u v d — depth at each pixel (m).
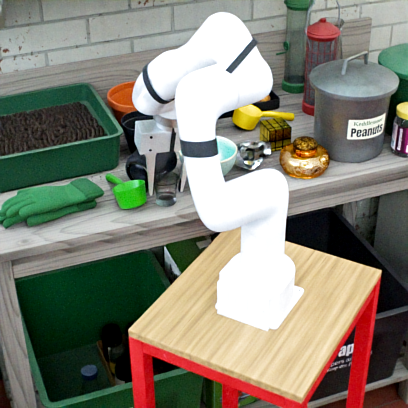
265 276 1.493
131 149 1.925
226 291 1.497
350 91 1.793
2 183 1.793
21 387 1.858
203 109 1.296
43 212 1.666
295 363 1.424
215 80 1.305
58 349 2.453
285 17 2.244
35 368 2.005
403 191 2.444
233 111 2.095
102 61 2.076
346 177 1.846
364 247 2.421
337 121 1.848
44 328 2.401
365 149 1.883
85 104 2.072
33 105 2.039
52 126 1.963
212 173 1.327
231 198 1.359
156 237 1.781
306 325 1.507
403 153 1.935
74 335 2.451
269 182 1.403
